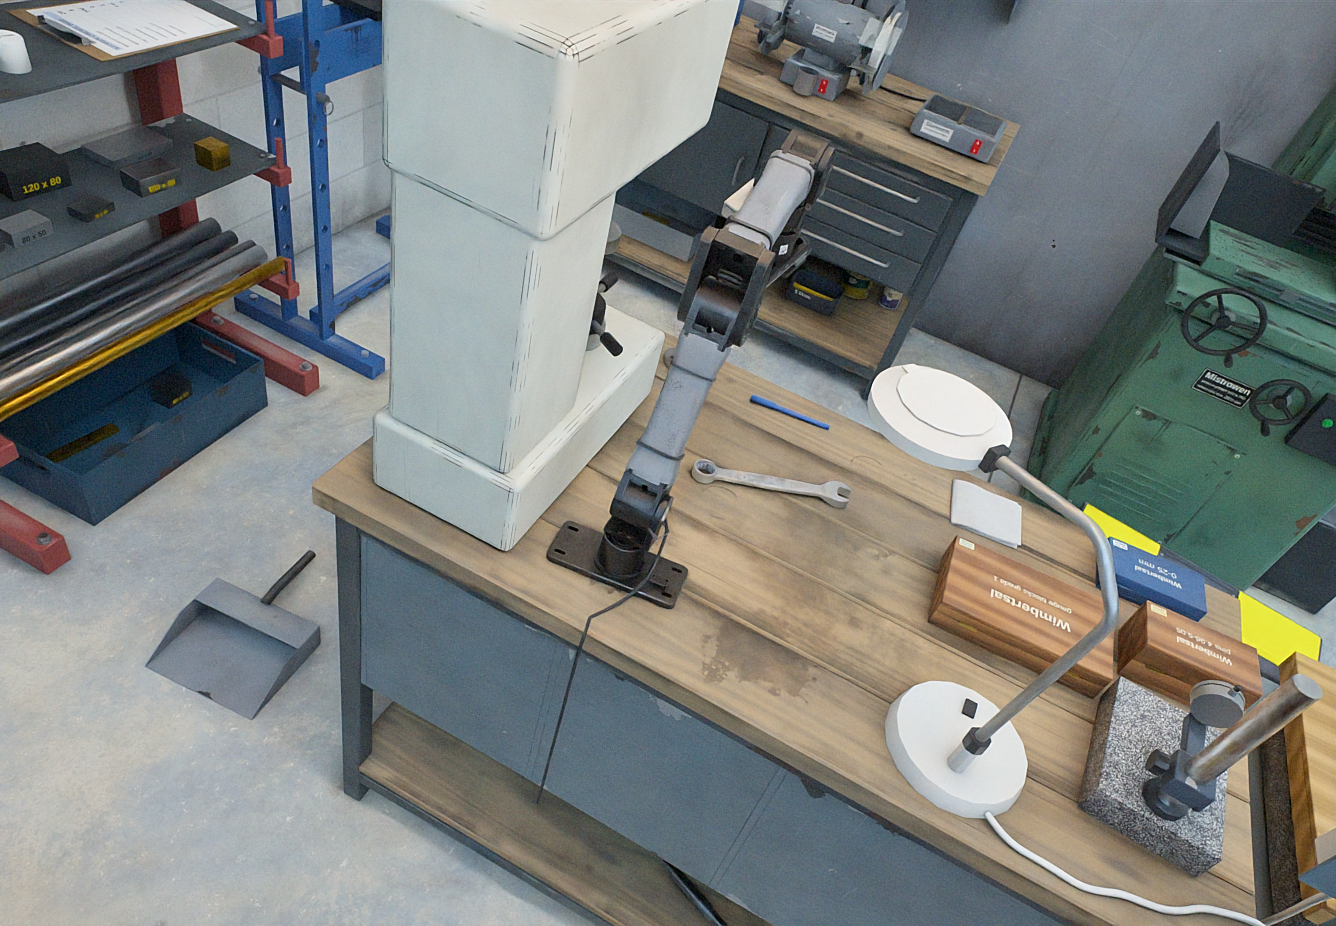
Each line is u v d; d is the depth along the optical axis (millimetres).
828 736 1121
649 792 1348
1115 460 2688
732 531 1336
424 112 865
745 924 1684
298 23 2233
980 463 960
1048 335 3443
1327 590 2857
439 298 997
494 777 1772
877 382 1014
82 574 2044
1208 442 2544
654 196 3526
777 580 1286
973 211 3303
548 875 1665
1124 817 1102
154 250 2291
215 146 2069
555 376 1114
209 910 1632
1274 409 2428
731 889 1403
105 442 2316
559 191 865
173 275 2301
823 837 1222
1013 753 1136
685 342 1093
